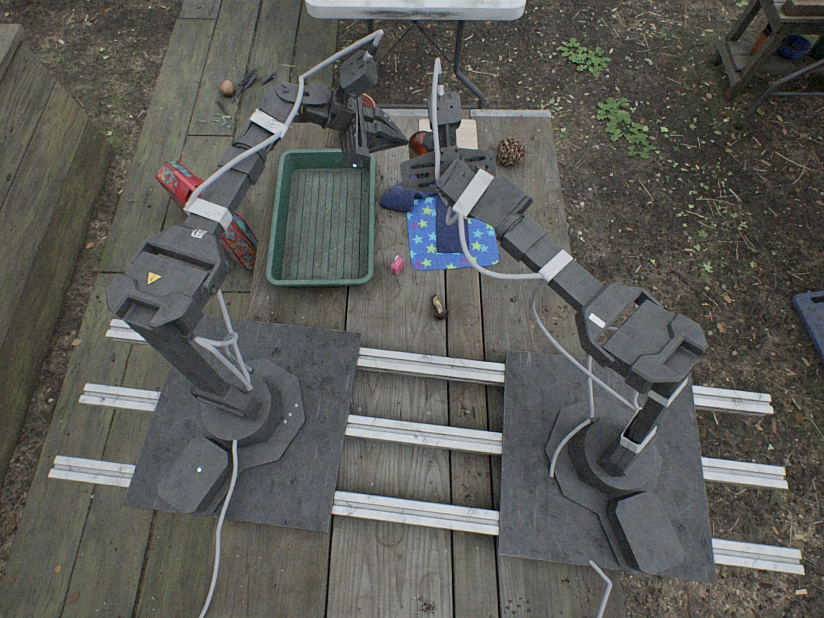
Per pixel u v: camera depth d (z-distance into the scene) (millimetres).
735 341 1852
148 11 2611
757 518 1595
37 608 1469
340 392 908
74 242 1945
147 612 1466
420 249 1091
